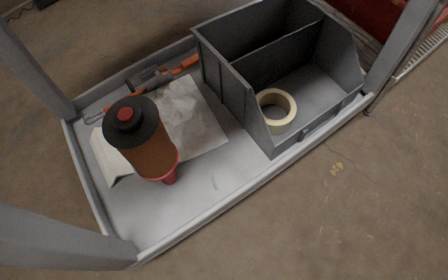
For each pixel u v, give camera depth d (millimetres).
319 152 753
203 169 574
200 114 626
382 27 649
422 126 784
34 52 1028
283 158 532
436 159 725
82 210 688
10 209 184
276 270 608
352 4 694
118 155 575
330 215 666
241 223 668
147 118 344
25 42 1075
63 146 788
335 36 578
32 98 894
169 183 546
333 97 649
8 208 182
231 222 670
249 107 516
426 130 776
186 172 571
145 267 618
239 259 625
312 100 646
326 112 555
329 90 660
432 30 660
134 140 330
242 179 561
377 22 654
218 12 1069
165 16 1072
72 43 1030
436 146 746
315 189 702
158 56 693
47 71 959
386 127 786
